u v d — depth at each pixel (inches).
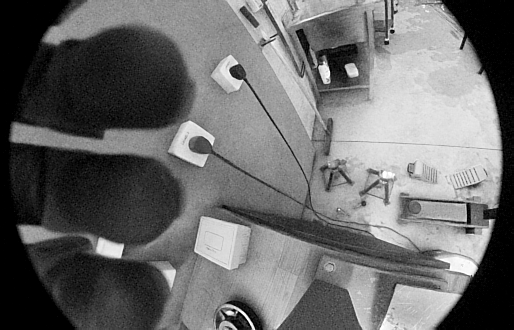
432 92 31.63
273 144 26.48
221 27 14.54
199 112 14.15
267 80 23.58
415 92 35.72
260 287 9.75
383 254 7.35
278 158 28.40
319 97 55.50
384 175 27.45
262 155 23.89
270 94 24.61
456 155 23.21
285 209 33.37
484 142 17.80
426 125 31.07
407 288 3.85
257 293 9.61
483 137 18.17
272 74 24.76
